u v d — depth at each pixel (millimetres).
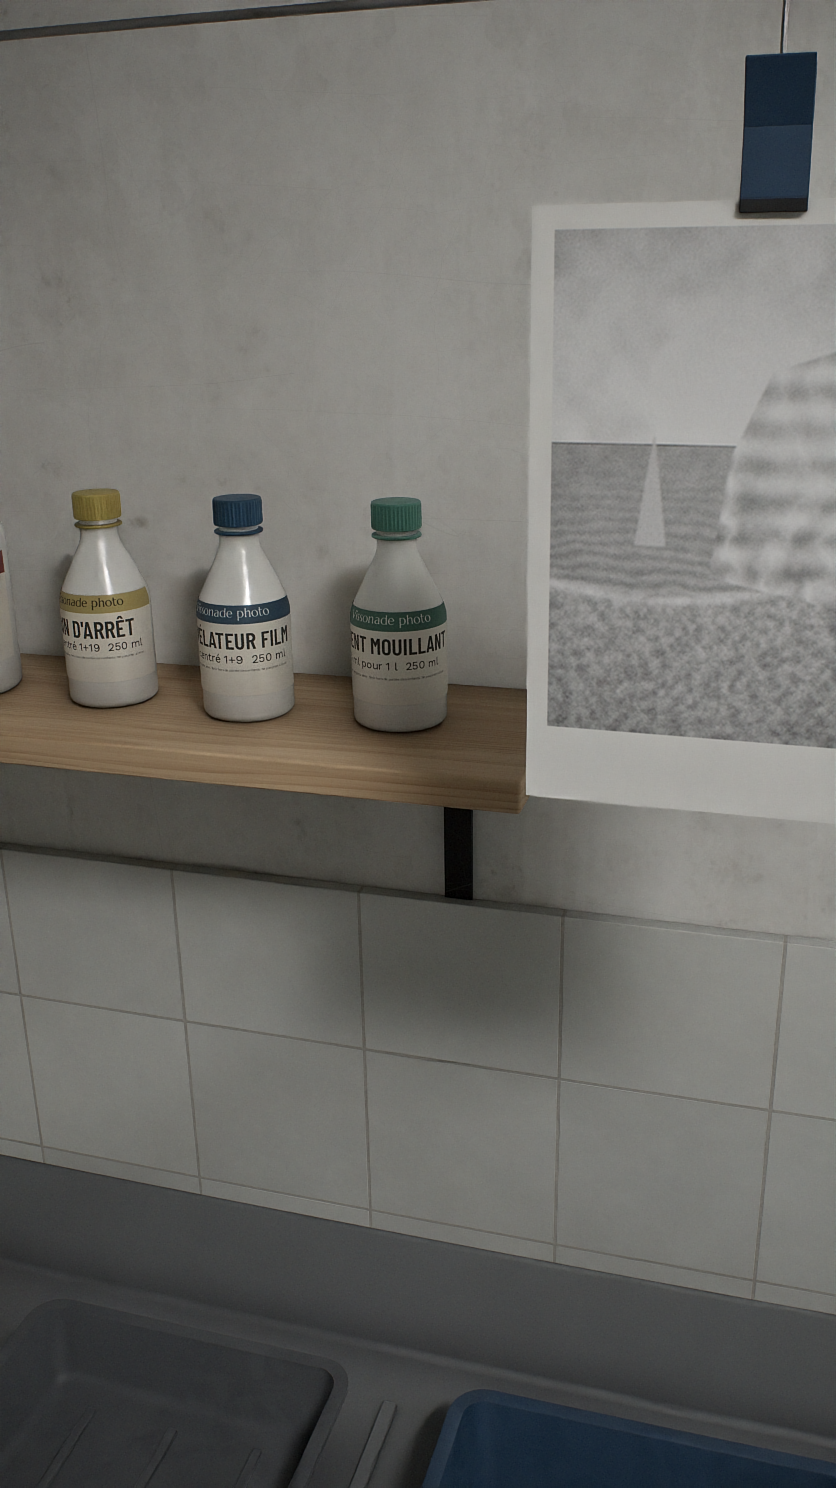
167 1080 1056
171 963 1016
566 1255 998
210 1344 1000
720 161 737
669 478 508
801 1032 881
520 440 822
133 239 852
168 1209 1100
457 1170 1001
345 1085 1006
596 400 507
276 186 814
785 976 871
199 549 911
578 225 488
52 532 940
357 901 948
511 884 926
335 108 788
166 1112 1067
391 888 955
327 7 487
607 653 538
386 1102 1000
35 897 1033
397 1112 1000
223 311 850
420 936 942
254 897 973
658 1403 1016
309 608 901
